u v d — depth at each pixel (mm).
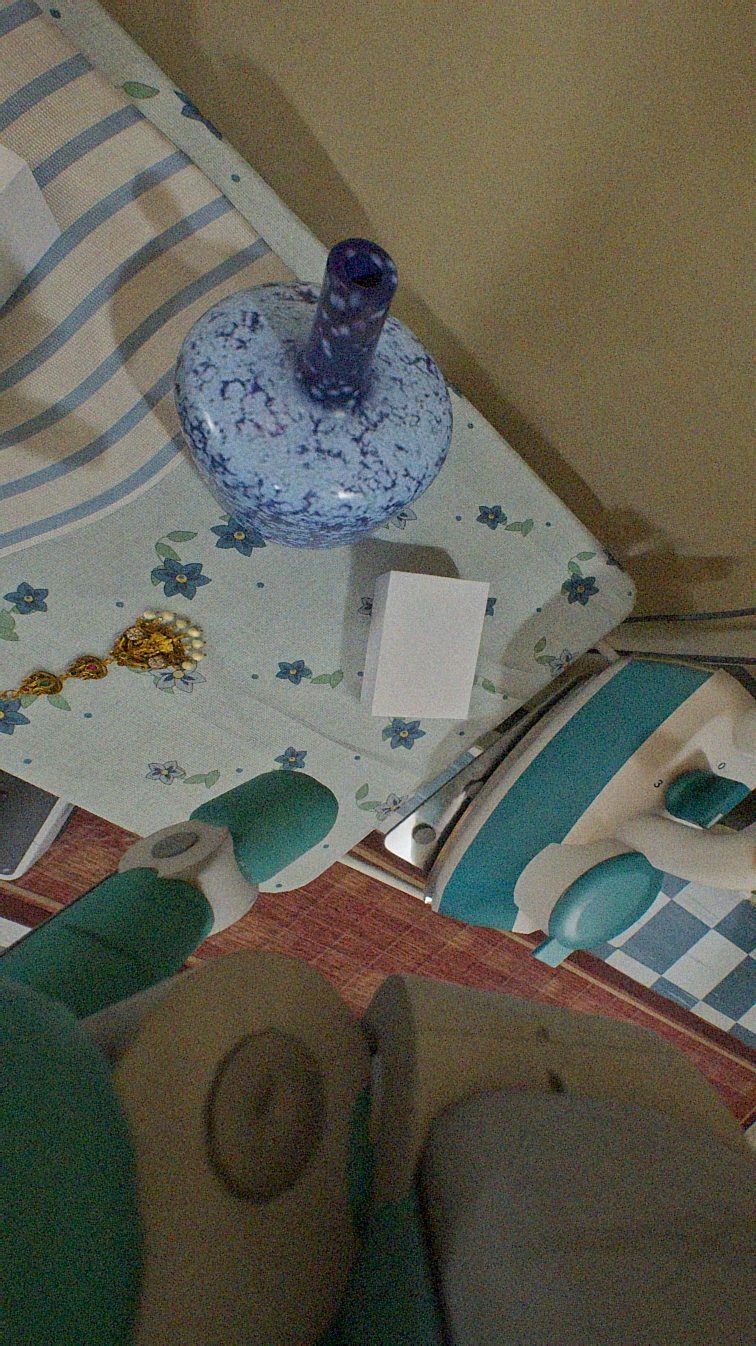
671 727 236
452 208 232
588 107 172
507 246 232
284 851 75
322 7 194
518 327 267
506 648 273
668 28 146
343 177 252
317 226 290
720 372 223
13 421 191
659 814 237
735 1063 1902
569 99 173
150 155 185
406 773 271
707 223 180
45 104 175
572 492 361
